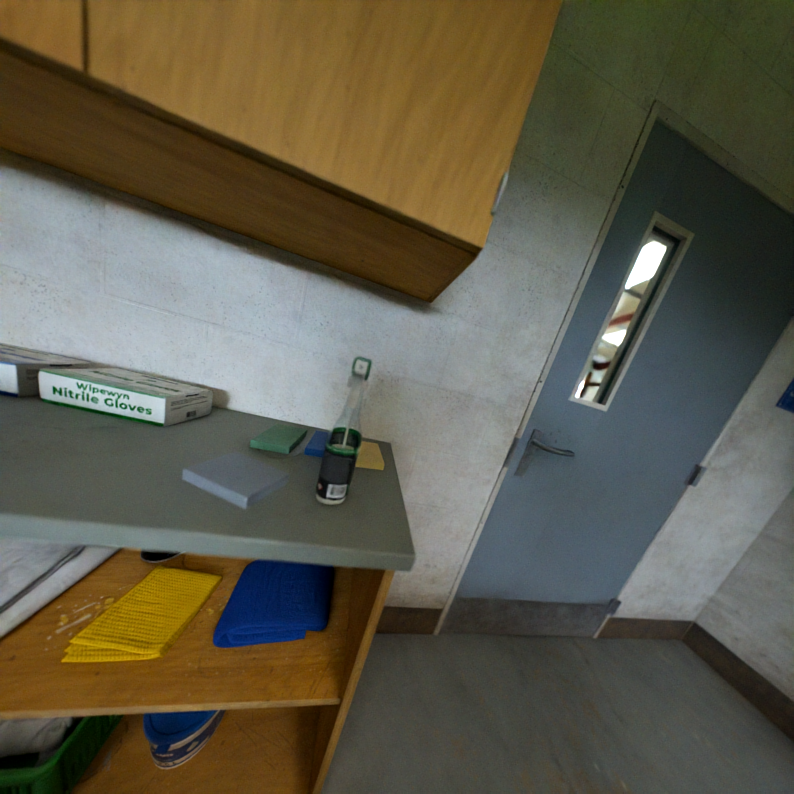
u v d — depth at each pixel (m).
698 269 0.695
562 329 0.675
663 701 0.944
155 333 0.529
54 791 0.393
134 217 0.471
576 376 0.729
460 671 0.852
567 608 1.040
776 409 0.907
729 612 1.143
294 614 0.461
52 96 0.258
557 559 0.944
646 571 1.059
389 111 0.261
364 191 0.277
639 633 1.192
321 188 0.286
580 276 0.646
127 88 0.226
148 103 0.233
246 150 0.259
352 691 0.382
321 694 0.395
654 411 0.815
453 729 0.704
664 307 0.712
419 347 0.630
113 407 0.400
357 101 0.254
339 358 0.606
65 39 0.212
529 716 0.782
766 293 0.755
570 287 0.650
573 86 0.526
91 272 0.484
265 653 0.426
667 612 1.179
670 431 0.852
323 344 0.590
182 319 0.530
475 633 0.990
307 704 0.388
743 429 0.908
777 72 0.584
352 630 0.444
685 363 0.781
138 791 0.447
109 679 0.350
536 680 0.891
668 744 0.813
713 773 0.771
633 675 1.012
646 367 0.761
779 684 0.984
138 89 0.227
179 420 0.447
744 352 0.807
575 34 0.502
